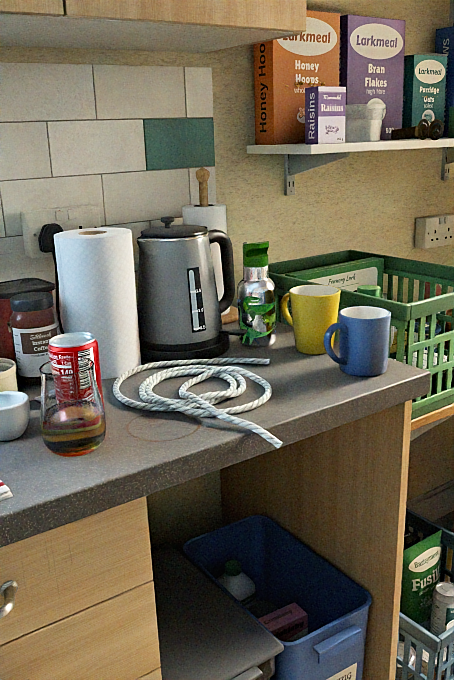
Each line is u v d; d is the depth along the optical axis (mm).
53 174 1247
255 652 1088
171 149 1376
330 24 1440
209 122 1412
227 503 1665
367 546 1248
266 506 1516
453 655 1401
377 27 1517
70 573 797
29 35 1050
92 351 885
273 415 919
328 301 1122
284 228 1605
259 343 1201
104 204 1320
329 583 1336
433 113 1688
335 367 1096
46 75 1198
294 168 1541
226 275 1255
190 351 1131
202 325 1143
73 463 802
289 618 1327
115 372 1082
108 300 1045
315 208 1647
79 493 742
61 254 1034
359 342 1029
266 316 1190
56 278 1247
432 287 1539
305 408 939
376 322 1017
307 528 1399
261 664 1089
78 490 741
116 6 938
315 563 1366
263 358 1152
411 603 1660
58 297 1263
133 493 784
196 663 1069
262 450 888
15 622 769
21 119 1191
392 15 1646
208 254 1146
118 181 1326
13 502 719
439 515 2263
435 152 1852
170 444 843
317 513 1359
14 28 978
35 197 1238
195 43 1221
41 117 1210
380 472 1179
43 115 1211
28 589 769
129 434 876
